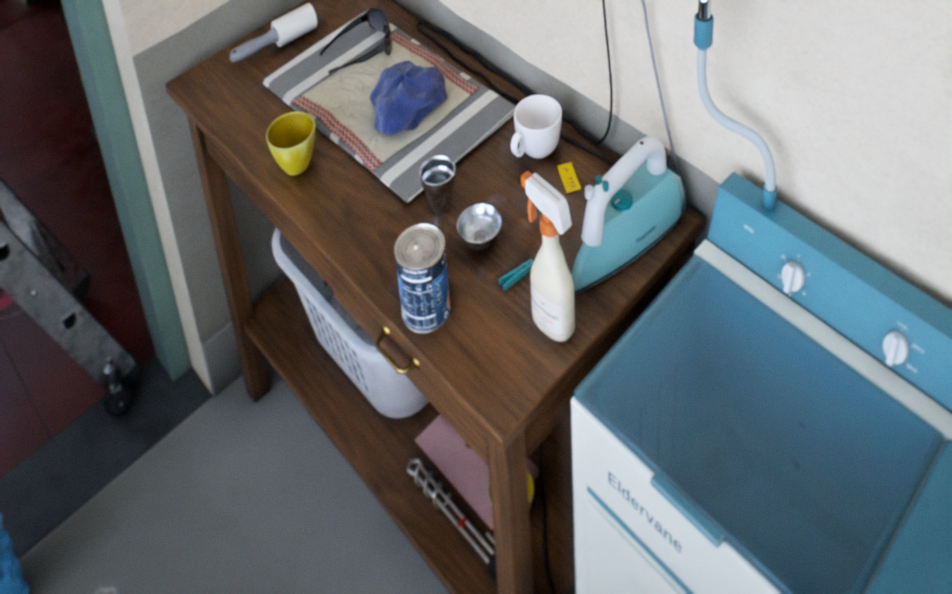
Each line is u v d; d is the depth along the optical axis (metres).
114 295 2.856
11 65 3.817
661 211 1.699
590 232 1.614
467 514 2.013
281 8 2.410
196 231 2.390
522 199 1.817
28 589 2.164
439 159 1.814
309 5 2.282
